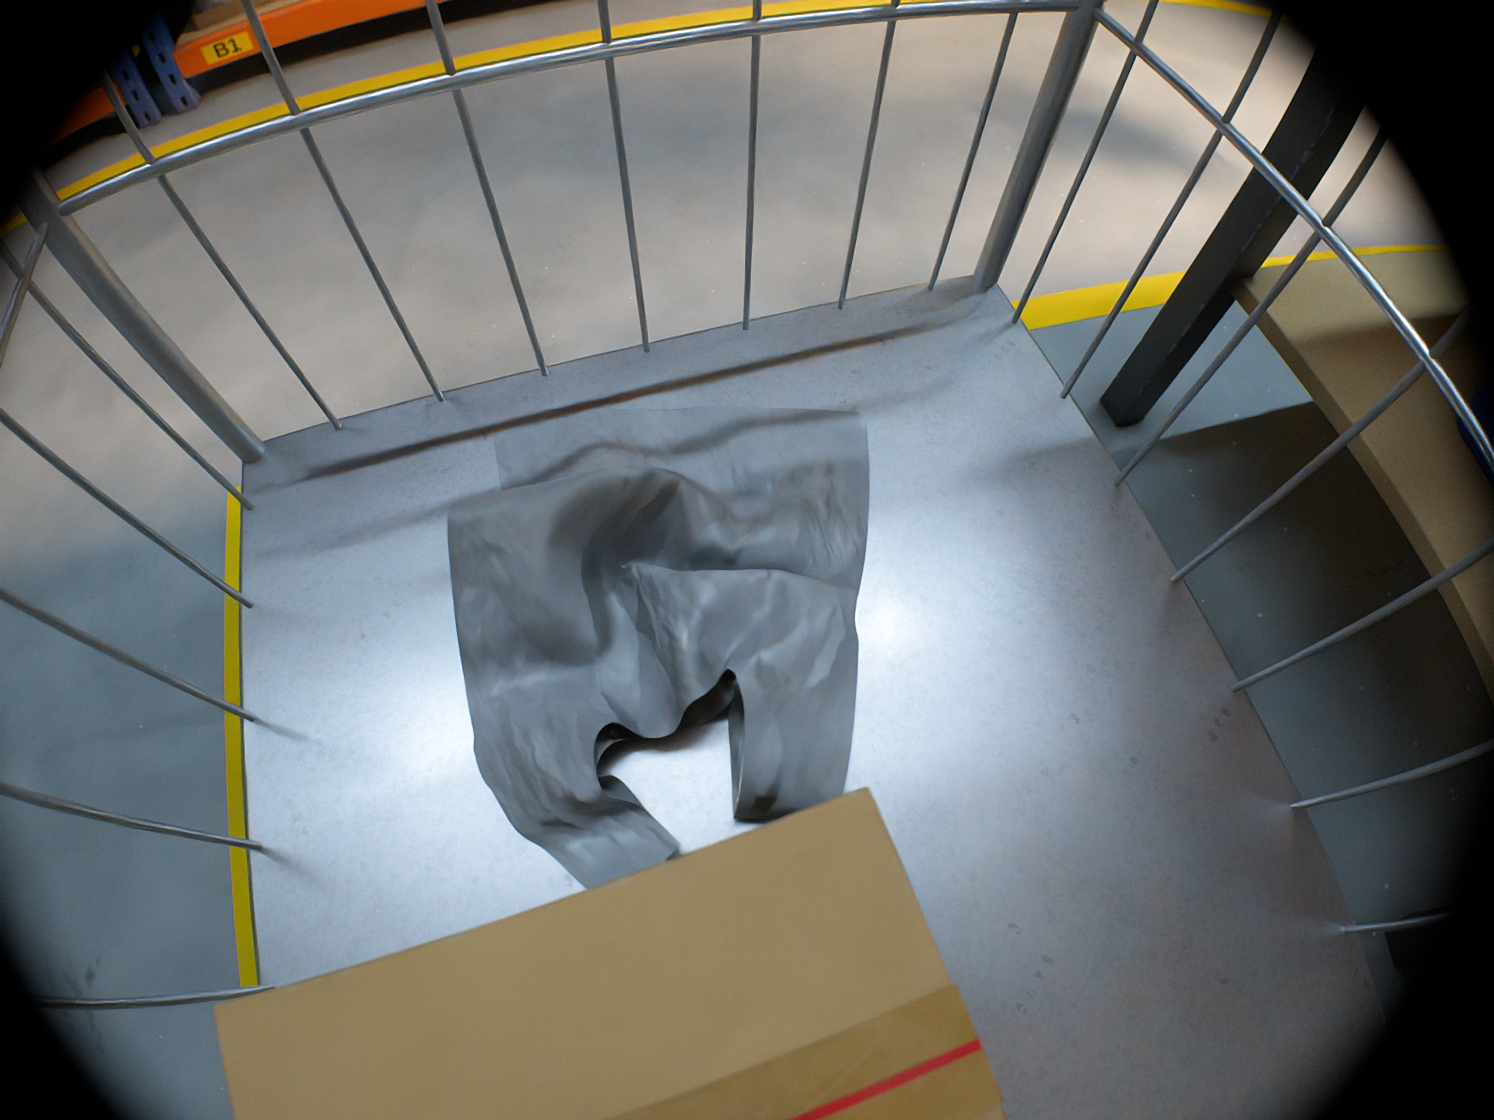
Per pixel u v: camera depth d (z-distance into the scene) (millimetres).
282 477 549
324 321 847
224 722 631
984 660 481
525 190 948
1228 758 449
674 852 430
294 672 479
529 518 428
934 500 535
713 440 554
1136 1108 362
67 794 598
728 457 543
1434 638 657
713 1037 260
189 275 897
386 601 502
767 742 403
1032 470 547
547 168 970
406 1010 263
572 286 864
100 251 936
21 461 768
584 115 1027
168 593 688
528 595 441
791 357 596
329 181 388
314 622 495
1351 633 365
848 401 576
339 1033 259
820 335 607
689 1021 263
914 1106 248
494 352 819
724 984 268
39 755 613
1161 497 731
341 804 441
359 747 457
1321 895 408
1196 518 720
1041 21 1182
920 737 459
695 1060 257
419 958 272
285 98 338
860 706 468
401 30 1177
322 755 455
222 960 542
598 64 1094
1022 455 553
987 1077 252
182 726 629
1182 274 880
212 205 965
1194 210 942
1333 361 535
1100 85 1085
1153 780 444
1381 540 709
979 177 959
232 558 705
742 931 277
